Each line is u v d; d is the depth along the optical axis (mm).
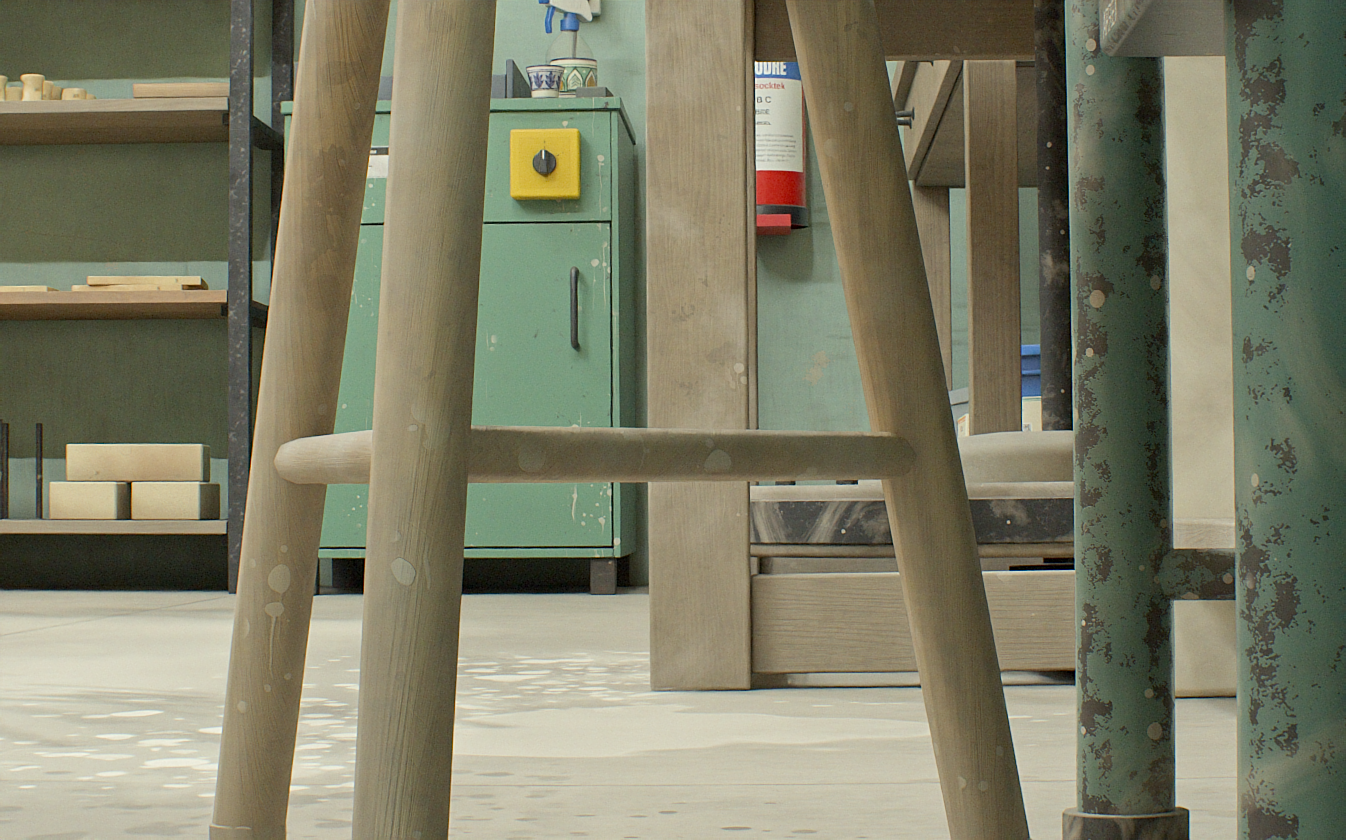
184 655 2965
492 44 1005
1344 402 796
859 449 1115
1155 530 1253
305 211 1190
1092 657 1253
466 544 4824
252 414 5381
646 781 1636
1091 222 1267
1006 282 3601
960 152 4594
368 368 4853
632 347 5260
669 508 2413
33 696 2327
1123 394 1255
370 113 1200
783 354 5362
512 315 4853
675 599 2407
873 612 2421
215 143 5425
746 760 1763
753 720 2082
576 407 4838
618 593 4903
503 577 5343
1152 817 1235
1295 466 796
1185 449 2246
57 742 1886
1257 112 809
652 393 2422
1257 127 809
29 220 5424
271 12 5443
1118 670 1246
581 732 1985
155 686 2467
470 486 4832
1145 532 1251
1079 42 1276
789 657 2420
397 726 931
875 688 2415
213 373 5389
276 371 1196
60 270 5414
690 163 2437
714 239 2431
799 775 1663
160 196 5420
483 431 983
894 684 2464
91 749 1836
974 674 1136
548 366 4845
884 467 1127
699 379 2422
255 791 1201
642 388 5364
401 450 954
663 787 1601
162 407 5387
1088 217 1268
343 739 1928
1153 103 1271
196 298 4949
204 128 5218
